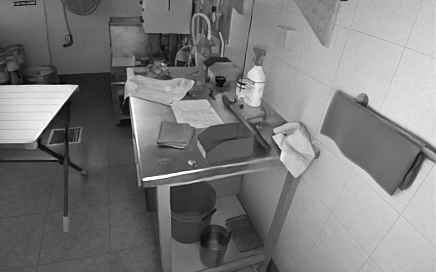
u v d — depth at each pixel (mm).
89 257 1337
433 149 555
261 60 1092
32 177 1777
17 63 2613
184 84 1253
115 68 2477
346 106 697
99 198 1710
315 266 1021
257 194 1460
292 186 1017
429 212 573
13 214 1477
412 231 618
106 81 3471
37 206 1567
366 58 704
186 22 2223
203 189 1391
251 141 806
